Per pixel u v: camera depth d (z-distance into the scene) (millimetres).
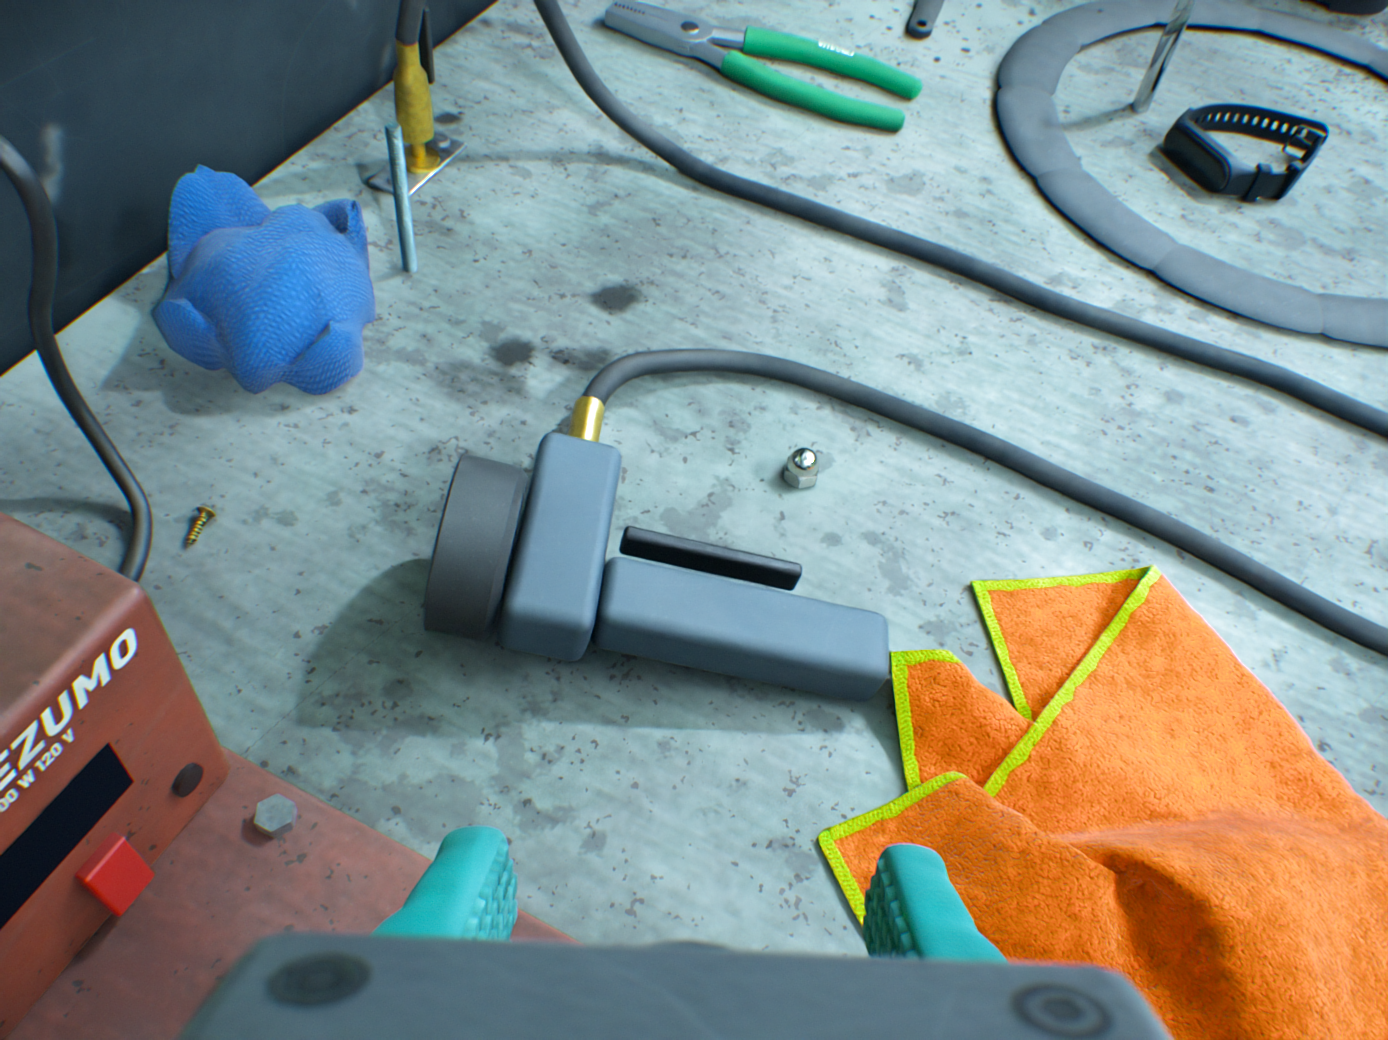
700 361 482
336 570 412
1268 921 330
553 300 511
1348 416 511
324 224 476
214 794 344
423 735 376
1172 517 456
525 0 665
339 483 436
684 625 375
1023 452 470
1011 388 507
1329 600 441
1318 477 492
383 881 334
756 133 607
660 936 344
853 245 557
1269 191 612
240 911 324
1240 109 647
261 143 539
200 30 478
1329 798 388
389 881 334
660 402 479
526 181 561
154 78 467
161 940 318
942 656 395
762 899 354
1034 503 466
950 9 710
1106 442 492
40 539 277
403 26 501
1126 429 498
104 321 475
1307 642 437
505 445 456
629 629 373
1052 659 418
